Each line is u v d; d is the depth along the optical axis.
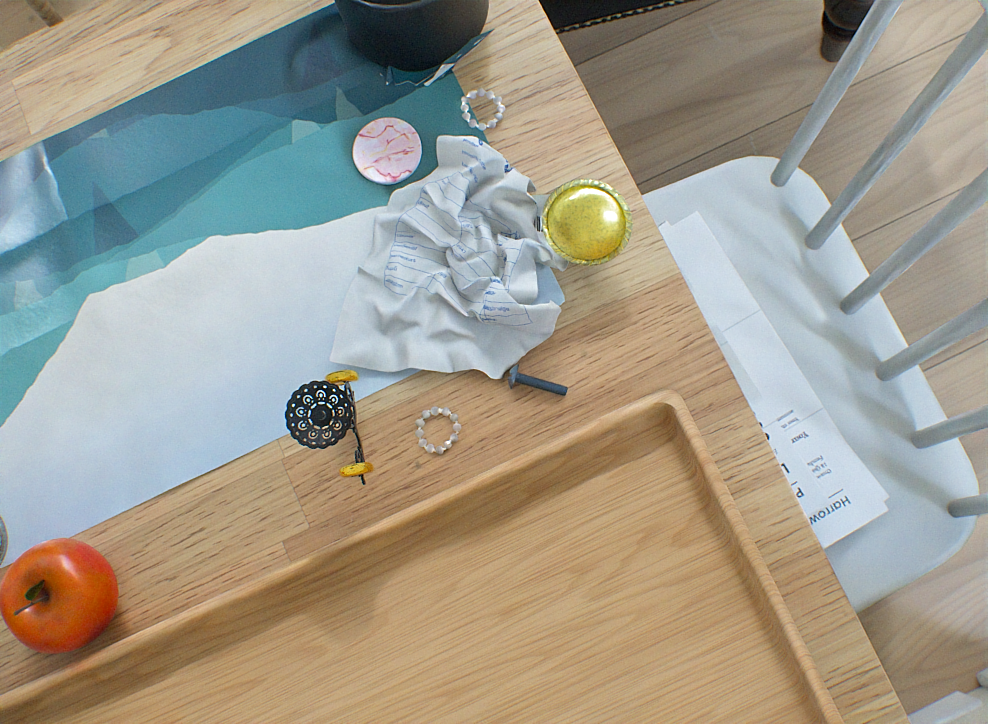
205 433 0.638
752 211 0.930
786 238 0.923
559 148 0.656
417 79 0.668
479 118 0.664
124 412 0.644
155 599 0.623
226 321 0.650
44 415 0.648
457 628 0.600
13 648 0.624
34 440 0.646
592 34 1.463
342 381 0.601
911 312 1.360
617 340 0.632
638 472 0.609
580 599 0.598
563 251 0.611
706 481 0.588
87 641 0.590
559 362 0.632
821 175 1.402
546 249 0.621
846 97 1.420
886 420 0.888
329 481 0.629
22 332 0.659
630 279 0.638
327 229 0.657
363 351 0.634
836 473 0.869
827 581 0.597
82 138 0.681
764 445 0.614
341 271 0.651
